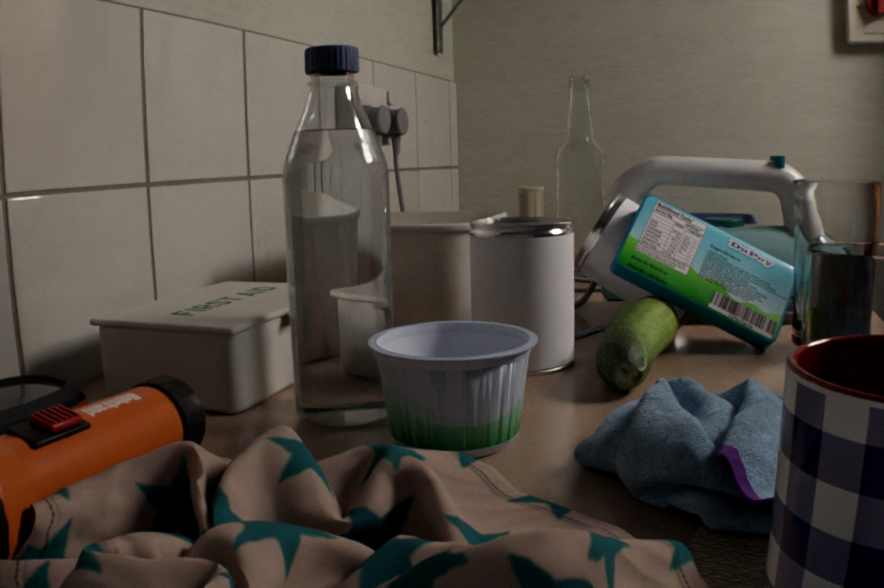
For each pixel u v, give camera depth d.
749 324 0.593
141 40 0.609
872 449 0.175
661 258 0.617
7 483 0.264
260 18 0.779
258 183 0.783
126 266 0.605
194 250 0.688
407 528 0.314
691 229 0.630
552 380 0.546
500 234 0.549
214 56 0.702
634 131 1.244
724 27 1.164
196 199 0.688
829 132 1.130
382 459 0.331
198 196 0.691
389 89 1.017
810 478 0.194
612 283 0.665
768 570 0.218
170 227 0.656
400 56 1.123
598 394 0.509
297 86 0.846
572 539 0.219
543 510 0.336
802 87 1.135
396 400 0.406
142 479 0.314
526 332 0.435
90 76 0.556
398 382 0.400
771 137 1.165
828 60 1.113
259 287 0.626
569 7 1.250
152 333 0.493
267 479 0.315
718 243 0.625
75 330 0.553
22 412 0.385
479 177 1.353
